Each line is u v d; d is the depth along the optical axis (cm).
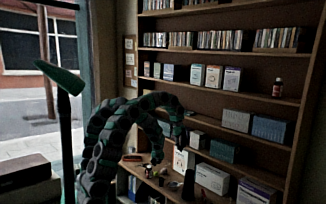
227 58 158.8
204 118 171.1
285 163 141.9
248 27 145.8
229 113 149.8
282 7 131.3
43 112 651.0
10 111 645.9
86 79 248.4
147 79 216.6
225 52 142.6
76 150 428.5
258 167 152.6
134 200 216.6
